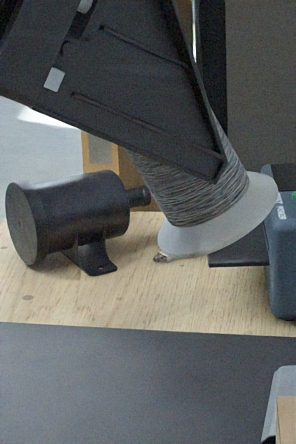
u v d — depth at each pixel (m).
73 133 4.443
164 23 0.433
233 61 2.199
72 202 1.113
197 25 2.226
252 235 1.054
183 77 0.442
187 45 0.428
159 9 0.431
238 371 0.929
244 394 0.896
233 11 2.163
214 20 2.172
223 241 0.462
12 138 4.418
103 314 1.037
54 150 4.268
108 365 0.946
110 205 1.128
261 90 2.215
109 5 0.424
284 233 0.966
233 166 0.468
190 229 0.470
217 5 2.160
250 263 1.004
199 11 2.169
